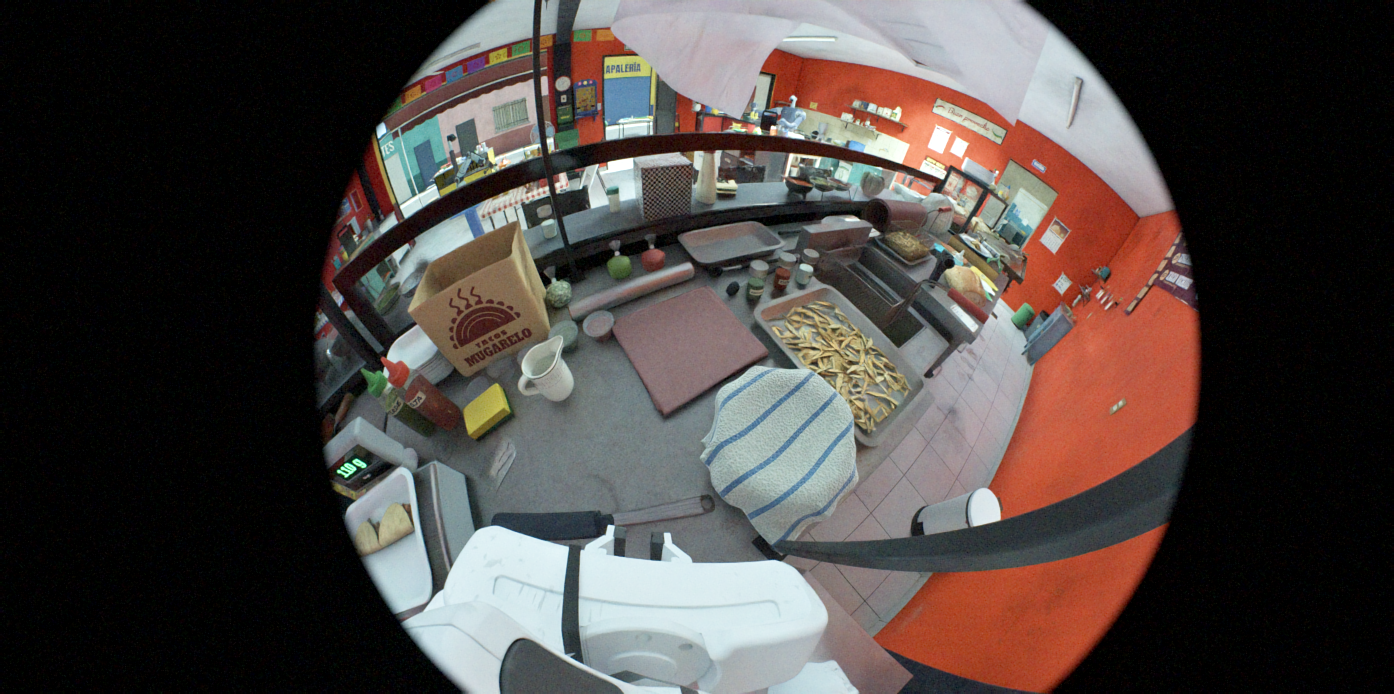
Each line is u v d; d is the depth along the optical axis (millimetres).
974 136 2355
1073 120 691
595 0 812
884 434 420
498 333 360
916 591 898
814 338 566
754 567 139
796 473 325
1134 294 697
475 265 352
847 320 617
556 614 60
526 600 58
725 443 329
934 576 916
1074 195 1534
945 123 2589
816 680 253
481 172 2737
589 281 565
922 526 1137
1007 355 2402
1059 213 1859
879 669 295
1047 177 1768
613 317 511
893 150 3574
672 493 341
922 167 3330
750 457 328
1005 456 1419
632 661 56
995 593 508
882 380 529
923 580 948
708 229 707
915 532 1157
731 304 588
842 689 225
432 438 258
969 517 856
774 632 78
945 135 2712
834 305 637
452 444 272
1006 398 1952
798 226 904
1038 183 3512
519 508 264
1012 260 1606
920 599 818
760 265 545
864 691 259
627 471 345
